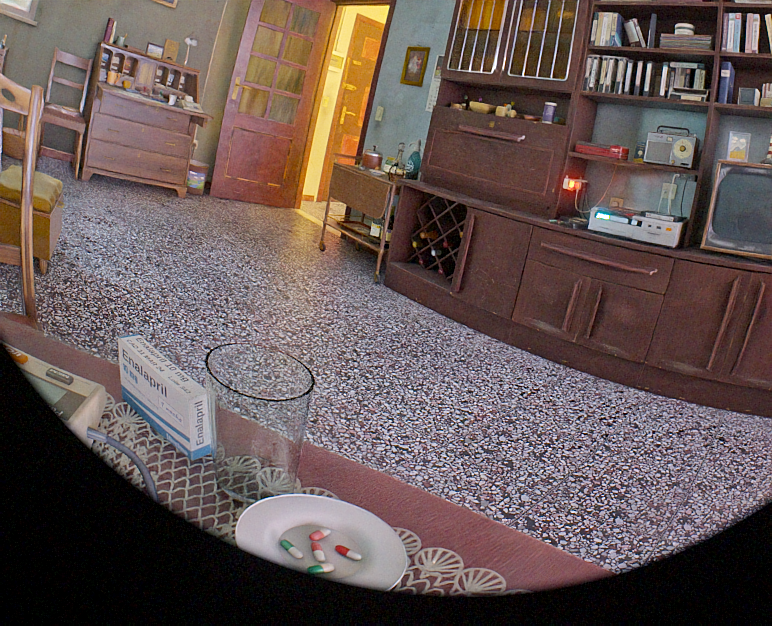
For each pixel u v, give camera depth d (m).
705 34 2.473
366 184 3.104
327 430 1.158
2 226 1.179
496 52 2.971
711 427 1.333
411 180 3.055
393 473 1.003
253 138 4.123
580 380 1.861
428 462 1.097
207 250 2.504
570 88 2.610
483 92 3.308
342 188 3.238
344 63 5.314
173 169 3.376
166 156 3.332
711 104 2.126
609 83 2.523
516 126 2.752
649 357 1.767
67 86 2.997
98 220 2.179
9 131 2.455
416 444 1.194
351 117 5.413
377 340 2.005
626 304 1.928
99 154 2.870
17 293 1.036
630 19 2.787
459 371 1.837
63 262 1.487
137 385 0.256
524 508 0.892
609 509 0.872
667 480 0.999
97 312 1.273
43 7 2.801
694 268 1.796
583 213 2.595
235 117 4.007
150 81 3.461
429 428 1.313
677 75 2.420
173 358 1.244
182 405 0.239
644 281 1.915
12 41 2.577
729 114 2.266
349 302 2.419
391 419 1.327
